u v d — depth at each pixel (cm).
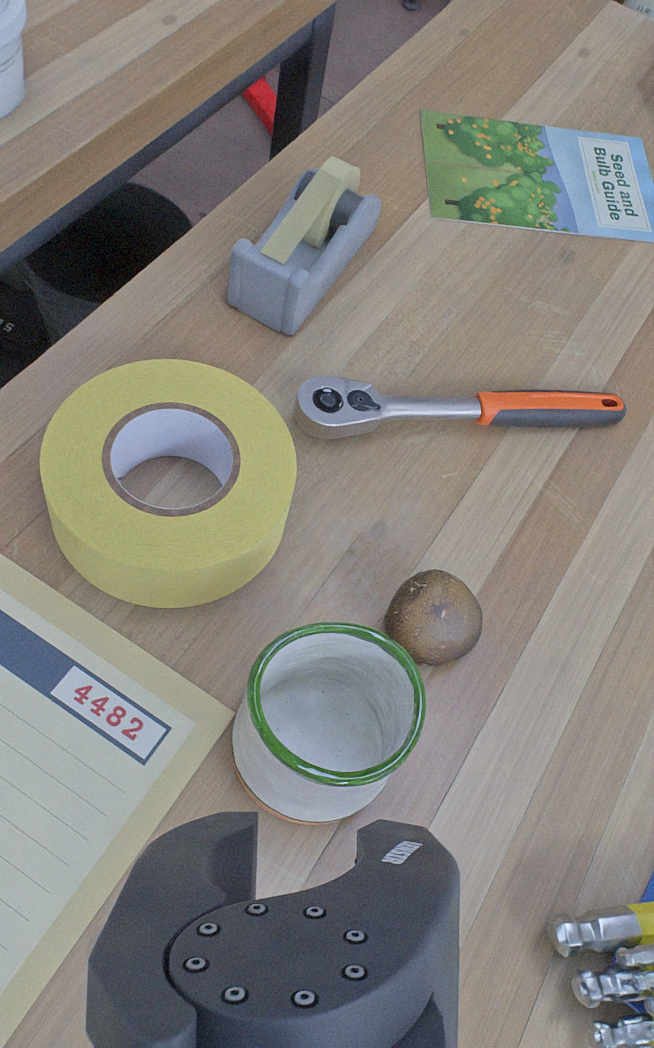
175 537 47.7
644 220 76.4
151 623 50.3
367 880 19.8
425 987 17.1
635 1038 41.3
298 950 16.8
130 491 54.6
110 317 61.5
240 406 53.0
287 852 45.1
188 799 45.7
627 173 79.5
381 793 47.5
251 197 70.2
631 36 91.5
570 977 44.4
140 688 48.0
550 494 59.8
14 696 46.7
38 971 40.7
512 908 45.6
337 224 64.3
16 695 46.8
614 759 50.7
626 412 64.8
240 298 62.5
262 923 17.8
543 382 65.1
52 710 46.7
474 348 65.7
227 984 15.7
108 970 16.0
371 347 64.1
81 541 46.7
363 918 18.1
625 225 75.7
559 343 67.4
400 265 69.0
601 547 58.2
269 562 53.6
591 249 73.7
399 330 65.4
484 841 47.1
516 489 59.6
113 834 44.0
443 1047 16.2
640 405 65.4
